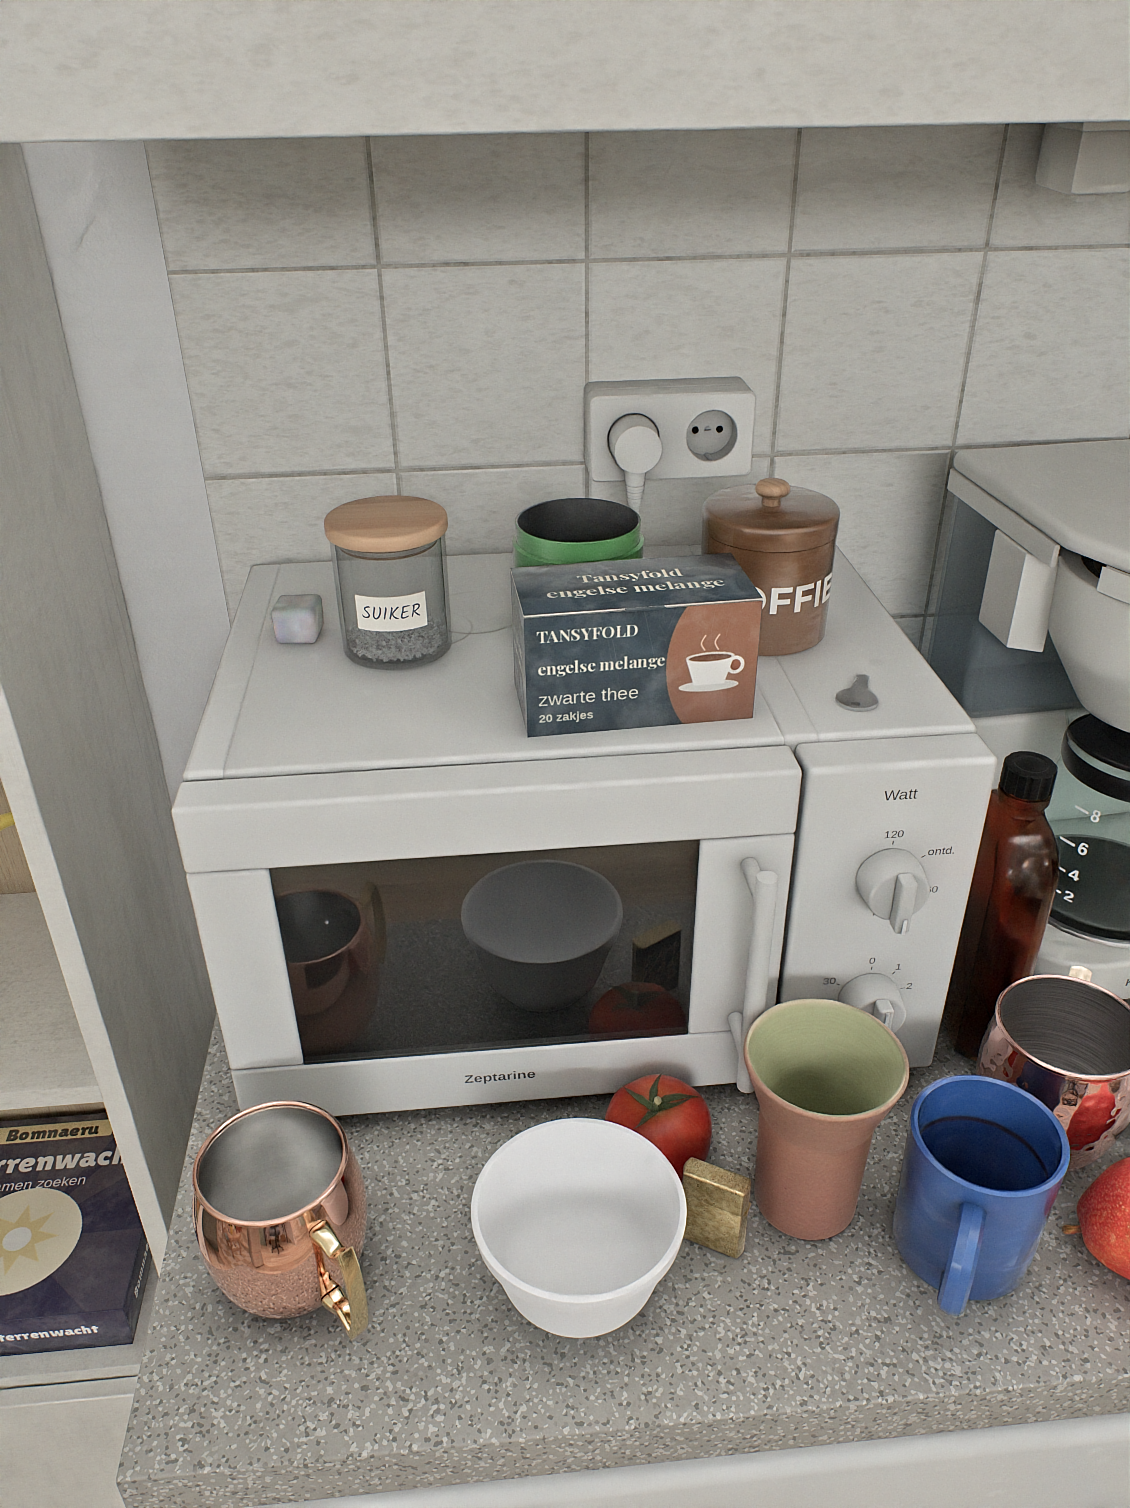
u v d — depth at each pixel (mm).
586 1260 671
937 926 711
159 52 494
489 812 635
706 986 719
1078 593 743
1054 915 861
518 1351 631
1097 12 520
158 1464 583
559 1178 681
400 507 730
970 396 938
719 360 904
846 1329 639
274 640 778
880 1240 685
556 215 839
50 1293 1064
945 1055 806
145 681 1009
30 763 738
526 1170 670
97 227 821
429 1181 723
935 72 526
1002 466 833
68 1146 1203
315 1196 698
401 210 827
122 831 919
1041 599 790
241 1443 591
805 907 693
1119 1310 647
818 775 643
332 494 930
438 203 827
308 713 695
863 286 885
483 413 908
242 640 778
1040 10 518
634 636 645
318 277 845
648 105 522
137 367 873
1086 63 530
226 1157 664
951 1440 644
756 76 520
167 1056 1008
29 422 772
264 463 912
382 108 513
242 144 796
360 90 509
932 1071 794
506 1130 756
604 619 637
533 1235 677
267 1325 645
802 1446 622
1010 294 899
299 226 826
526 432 919
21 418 758
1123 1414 654
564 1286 657
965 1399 613
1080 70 532
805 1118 610
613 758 653
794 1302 653
